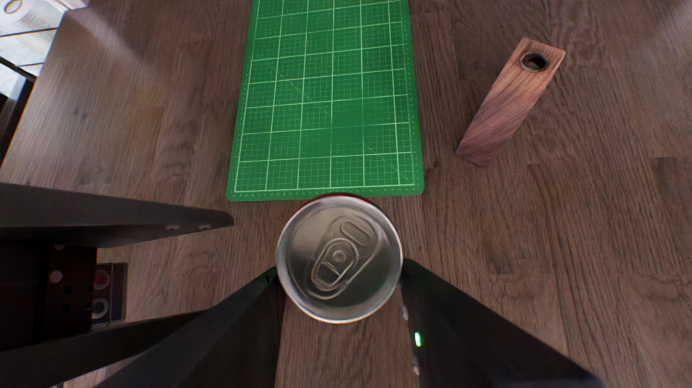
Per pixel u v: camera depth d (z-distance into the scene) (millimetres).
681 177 360
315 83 484
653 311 322
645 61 414
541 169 388
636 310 324
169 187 466
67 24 637
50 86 582
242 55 532
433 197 398
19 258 120
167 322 120
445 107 438
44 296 125
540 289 344
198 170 468
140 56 571
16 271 118
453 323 72
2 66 1807
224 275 407
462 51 464
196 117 502
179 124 503
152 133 506
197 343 71
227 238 424
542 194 378
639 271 335
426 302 90
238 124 481
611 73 416
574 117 404
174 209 136
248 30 545
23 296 119
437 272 367
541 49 277
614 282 336
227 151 471
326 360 354
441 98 444
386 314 361
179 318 123
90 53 595
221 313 89
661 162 369
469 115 428
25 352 94
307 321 372
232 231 426
